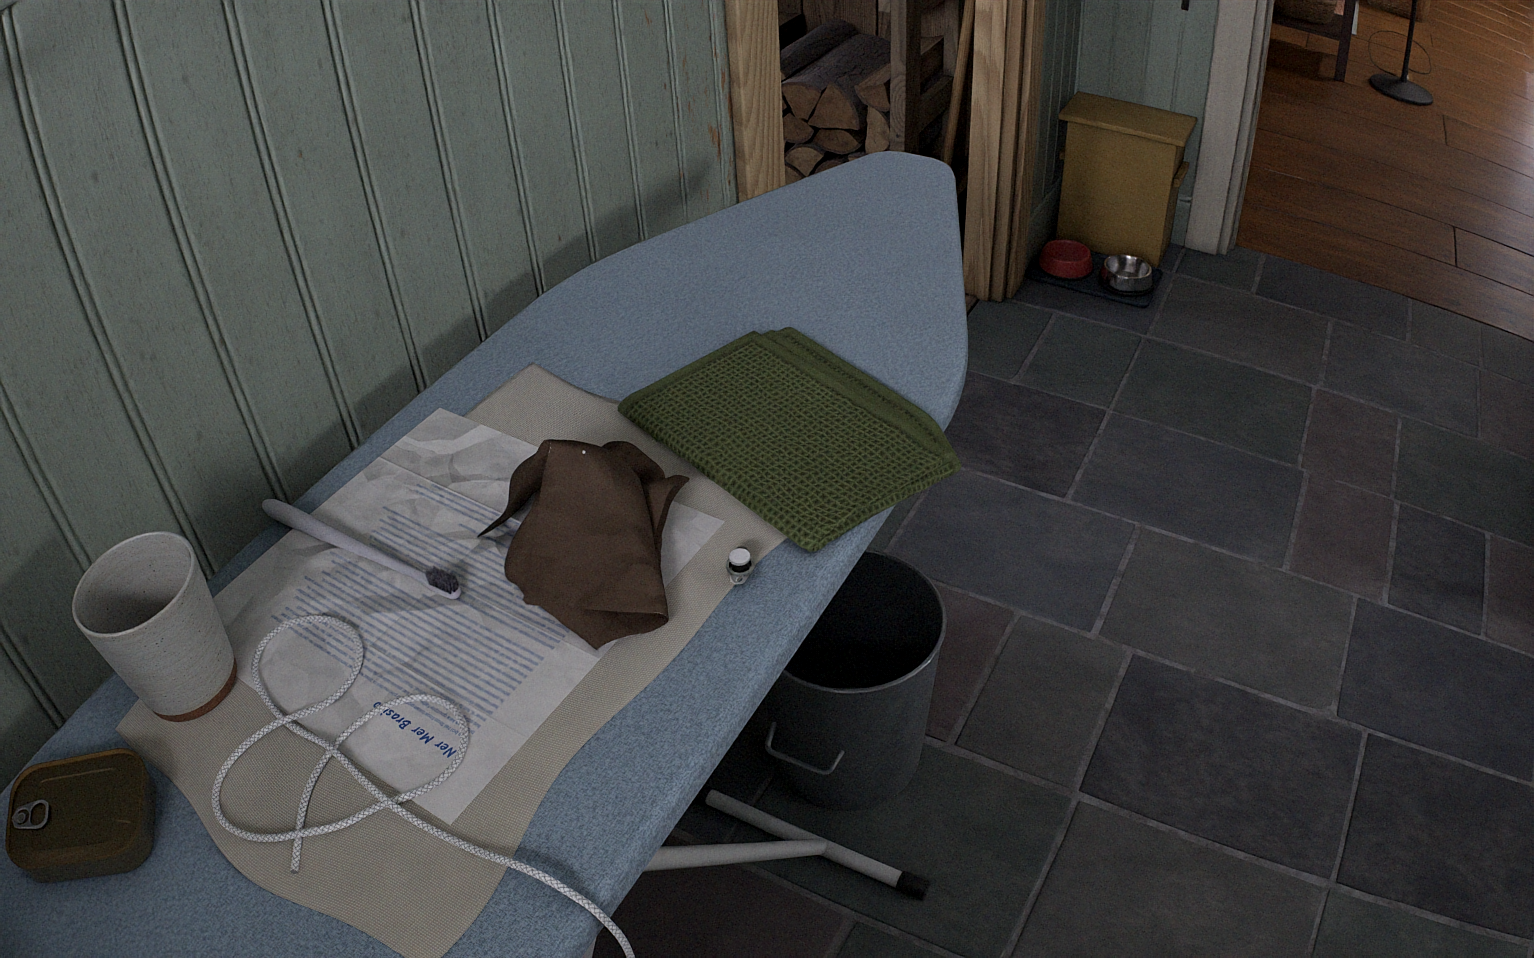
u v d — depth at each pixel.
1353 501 1.970
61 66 0.514
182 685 0.581
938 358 0.840
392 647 0.645
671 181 1.156
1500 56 4.226
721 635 0.645
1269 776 1.539
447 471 0.766
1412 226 2.801
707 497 0.733
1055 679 1.706
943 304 0.897
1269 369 2.292
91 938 0.489
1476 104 3.633
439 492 0.750
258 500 0.782
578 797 0.565
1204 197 2.575
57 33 0.500
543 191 0.974
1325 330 2.403
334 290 0.789
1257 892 1.397
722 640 0.642
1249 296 2.516
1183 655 1.724
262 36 0.647
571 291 0.939
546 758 0.583
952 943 1.385
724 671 0.624
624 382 0.835
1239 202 2.590
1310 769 1.539
